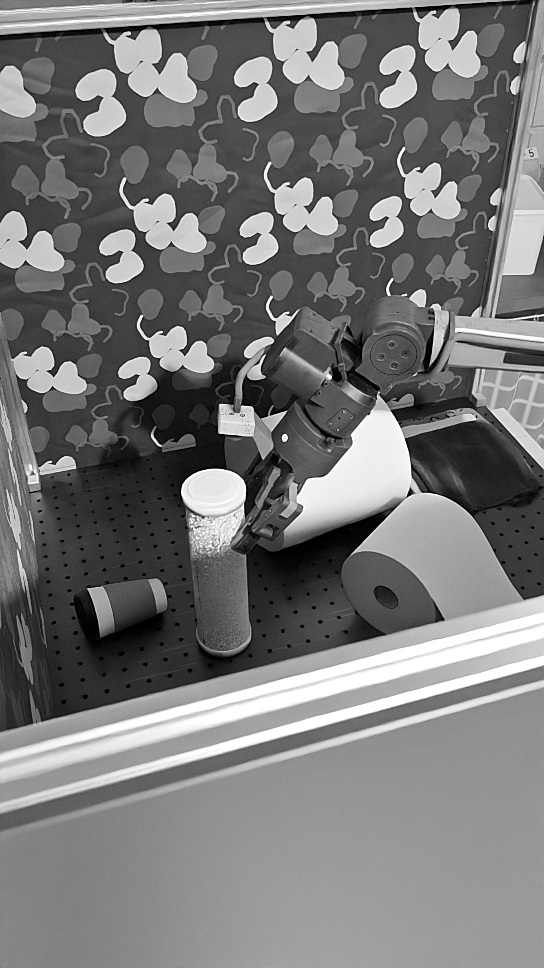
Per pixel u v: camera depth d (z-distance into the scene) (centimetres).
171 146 104.3
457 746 20.1
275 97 104.4
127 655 100.9
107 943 21.0
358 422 81.6
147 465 130.7
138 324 118.1
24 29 90.1
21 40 92.4
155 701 19.2
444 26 105.3
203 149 105.7
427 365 77.1
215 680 19.7
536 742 21.2
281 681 19.6
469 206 122.4
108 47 95.4
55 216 105.3
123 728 18.8
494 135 116.6
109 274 112.2
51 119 98.2
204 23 96.8
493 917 28.4
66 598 108.4
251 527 86.4
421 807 21.6
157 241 111.4
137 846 18.5
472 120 114.2
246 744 18.4
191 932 22.1
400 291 128.0
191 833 18.9
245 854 20.3
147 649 101.6
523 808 23.5
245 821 19.3
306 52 102.2
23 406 120.7
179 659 100.4
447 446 129.9
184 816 18.3
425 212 120.8
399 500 114.4
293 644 102.0
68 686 97.4
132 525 119.6
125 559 114.1
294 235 116.9
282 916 23.2
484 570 101.2
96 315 115.3
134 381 123.7
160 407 127.9
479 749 20.6
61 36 93.3
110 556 114.5
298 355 77.4
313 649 101.4
